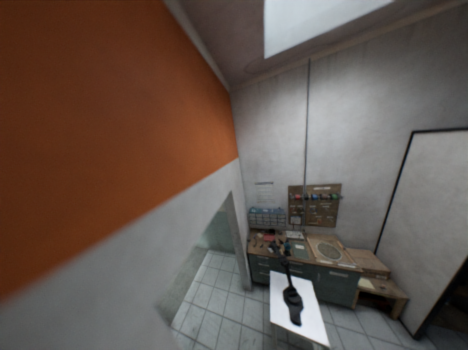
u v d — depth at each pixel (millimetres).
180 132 571
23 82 199
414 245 1199
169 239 462
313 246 1639
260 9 674
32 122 205
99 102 292
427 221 1086
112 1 335
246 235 1930
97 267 267
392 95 1100
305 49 1061
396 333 1322
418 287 1193
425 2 822
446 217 967
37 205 203
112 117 315
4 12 189
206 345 1484
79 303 239
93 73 285
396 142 1203
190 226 590
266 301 1787
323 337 940
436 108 1046
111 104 315
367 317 1467
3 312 172
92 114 278
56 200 222
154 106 442
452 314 1277
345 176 1452
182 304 1942
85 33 277
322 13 884
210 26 714
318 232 1835
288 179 1690
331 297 1555
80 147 256
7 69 188
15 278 181
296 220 1856
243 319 1646
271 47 1041
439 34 914
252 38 849
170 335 434
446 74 968
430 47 947
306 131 1403
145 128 401
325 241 1679
